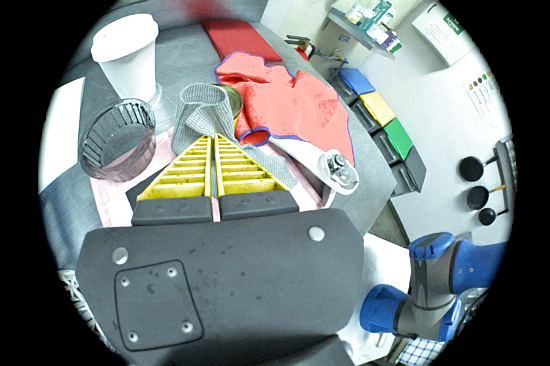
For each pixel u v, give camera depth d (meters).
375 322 0.226
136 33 0.089
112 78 0.115
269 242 0.050
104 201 0.133
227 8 0.300
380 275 0.318
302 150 0.222
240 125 0.211
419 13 0.518
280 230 0.055
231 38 0.300
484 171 0.655
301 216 0.063
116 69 0.106
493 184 0.593
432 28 0.475
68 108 0.116
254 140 0.230
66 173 0.111
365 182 0.302
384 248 0.348
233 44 0.292
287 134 0.219
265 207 0.070
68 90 0.109
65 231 0.092
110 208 0.135
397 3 0.465
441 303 0.131
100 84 0.162
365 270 0.307
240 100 0.167
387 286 0.281
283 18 0.444
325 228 0.059
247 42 0.313
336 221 0.064
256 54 0.303
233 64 0.271
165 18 0.227
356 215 0.266
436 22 0.421
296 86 0.276
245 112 0.227
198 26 0.298
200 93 0.125
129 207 0.147
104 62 0.088
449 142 0.872
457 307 0.112
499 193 0.545
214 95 0.127
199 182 0.077
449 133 0.845
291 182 0.217
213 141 0.142
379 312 0.232
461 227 0.948
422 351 0.366
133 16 0.090
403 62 0.882
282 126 0.226
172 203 0.061
